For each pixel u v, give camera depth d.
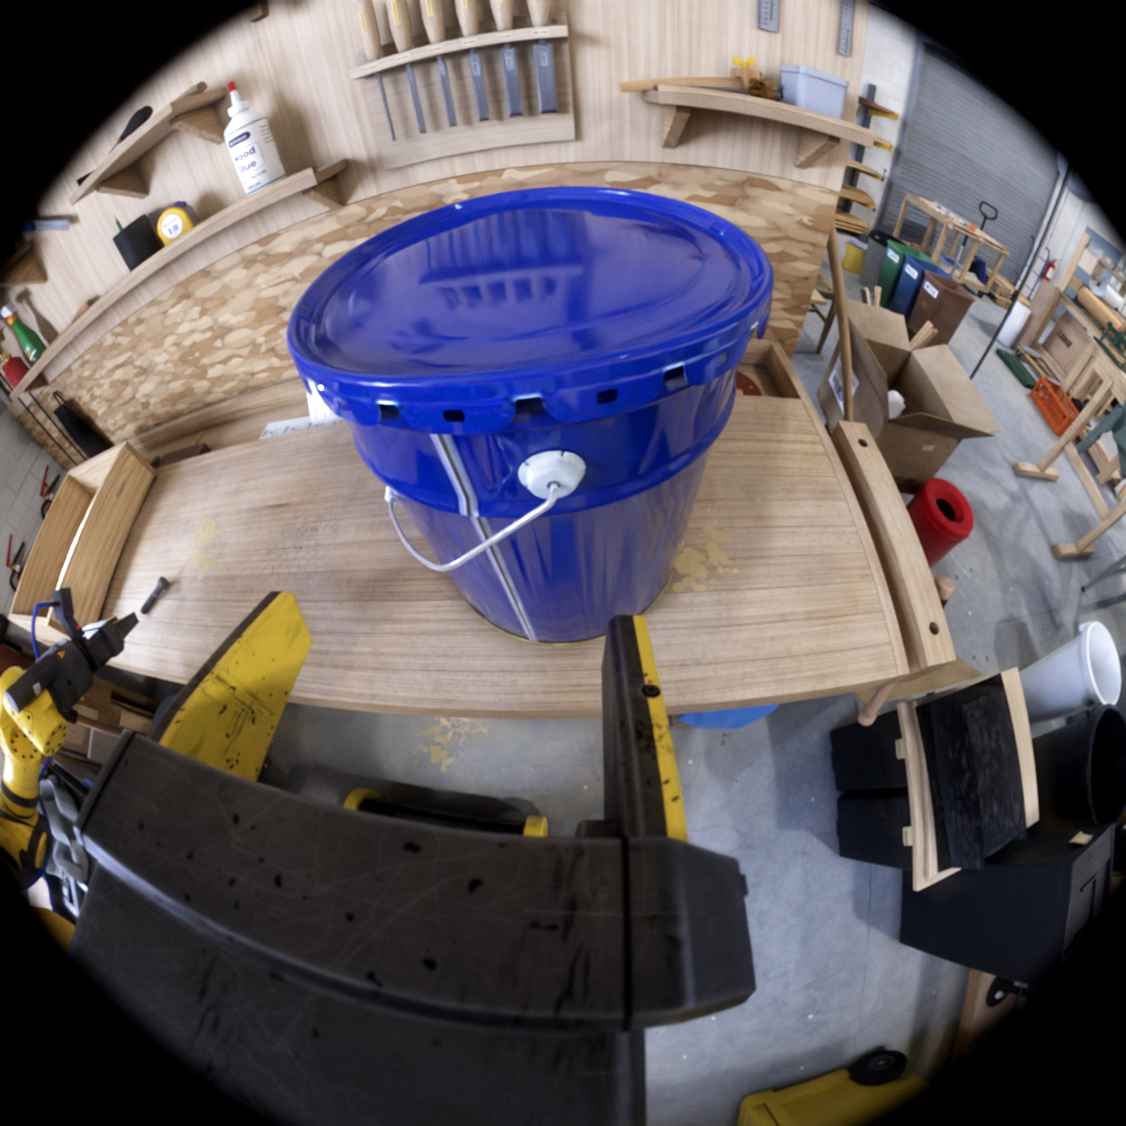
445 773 1.222
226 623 0.514
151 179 0.289
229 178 0.367
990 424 1.026
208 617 0.521
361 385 0.160
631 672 0.086
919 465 1.268
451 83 0.325
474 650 0.481
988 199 2.356
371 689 0.464
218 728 0.070
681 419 0.214
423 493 0.245
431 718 1.309
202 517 0.621
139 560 0.592
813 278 0.608
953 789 0.579
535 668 0.468
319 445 0.671
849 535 0.520
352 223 0.518
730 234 0.234
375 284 0.229
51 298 0.354
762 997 0.777
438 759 1.243
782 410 0.639
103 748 0.847
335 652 0.487
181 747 0.058
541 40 0.265
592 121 0.402
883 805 0.826
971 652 1.233
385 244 0.276
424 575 0.532
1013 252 2.827
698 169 0.462
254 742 0.083
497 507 0.237
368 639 0.494
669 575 0.485
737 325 0.166
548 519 0.254
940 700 0.693
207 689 0.068
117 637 0.401
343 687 0.466
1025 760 0.628
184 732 0.059
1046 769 0.681
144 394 0.722
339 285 0.241
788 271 0.605
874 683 0.444
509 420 0.167
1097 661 0.772
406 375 0.155
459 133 0.402
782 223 0.523
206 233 0.374
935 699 0.749
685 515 0.351
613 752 0.078
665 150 0.439
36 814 0.206
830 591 0.485
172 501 0.657
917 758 0.708
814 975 0.784
